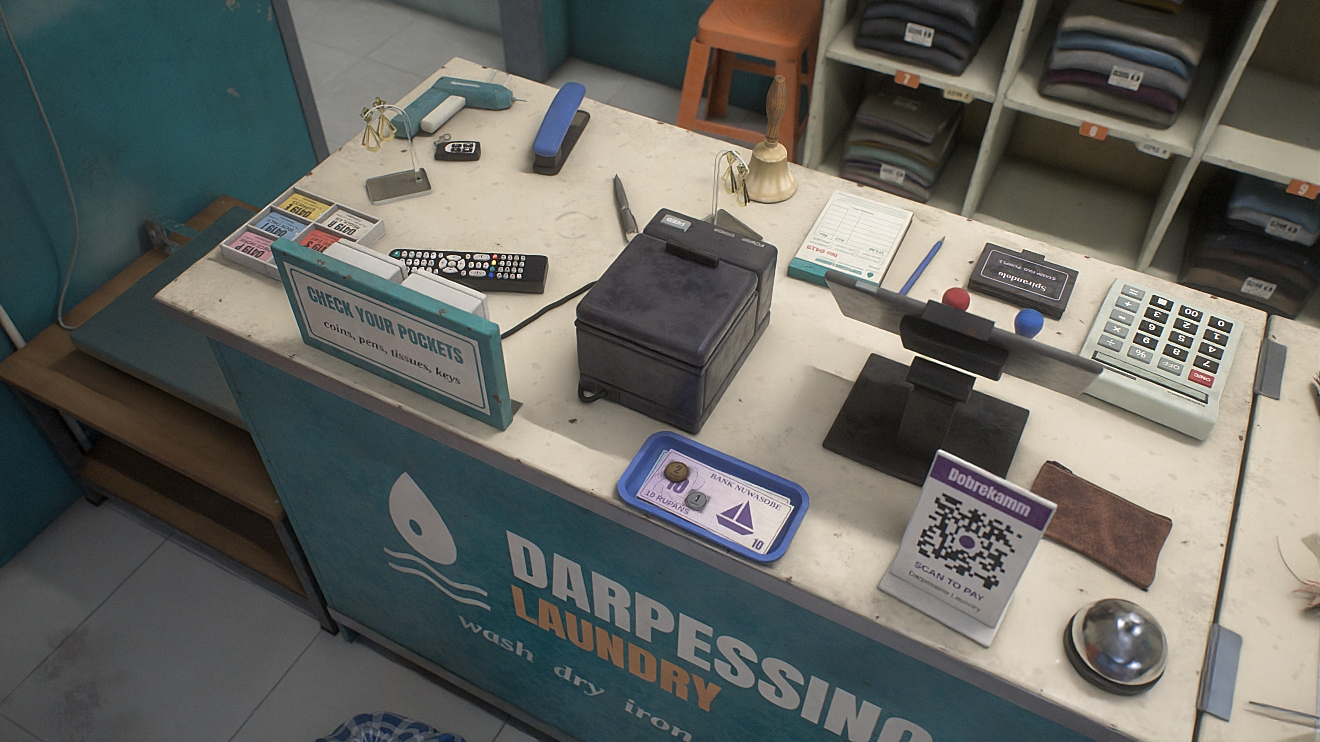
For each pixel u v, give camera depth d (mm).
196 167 2053
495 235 1281
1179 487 1034
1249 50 1922
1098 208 2581
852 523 999
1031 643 916
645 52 3096
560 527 1178
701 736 1390
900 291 1211
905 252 1271
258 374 1290
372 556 1527
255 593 1947
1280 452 1067
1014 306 1209
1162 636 879
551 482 1040
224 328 1168
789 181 1338
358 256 1051
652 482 1020
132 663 1848
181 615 1914
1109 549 972
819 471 1041
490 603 1431
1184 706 878
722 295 1028
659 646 1264
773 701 1215
